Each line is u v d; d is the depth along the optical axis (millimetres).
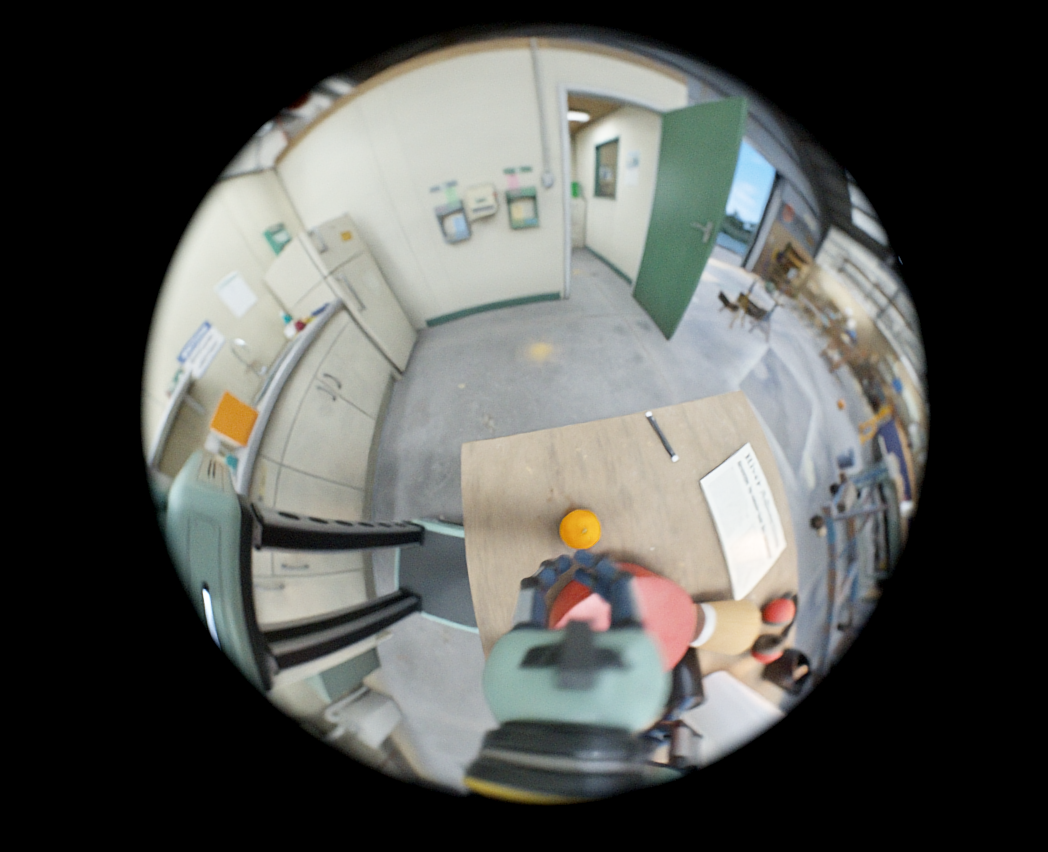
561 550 248
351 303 823
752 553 163
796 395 1001
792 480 661
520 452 333
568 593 188
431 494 998
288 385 452
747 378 1186
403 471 1079
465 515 285
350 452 836
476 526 275
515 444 341
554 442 337
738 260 4285
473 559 247
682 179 492
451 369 1478
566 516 250
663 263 1163
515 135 459
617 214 1584
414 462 1106
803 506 514
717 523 217
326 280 604
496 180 776
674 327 1316
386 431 1245
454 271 1405
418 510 951
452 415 1257
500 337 1612
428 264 1274
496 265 1442
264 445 299
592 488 291
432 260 1254
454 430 1199
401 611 387
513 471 317
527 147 557
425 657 447
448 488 1013
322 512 530
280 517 152
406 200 722
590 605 144
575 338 1523
